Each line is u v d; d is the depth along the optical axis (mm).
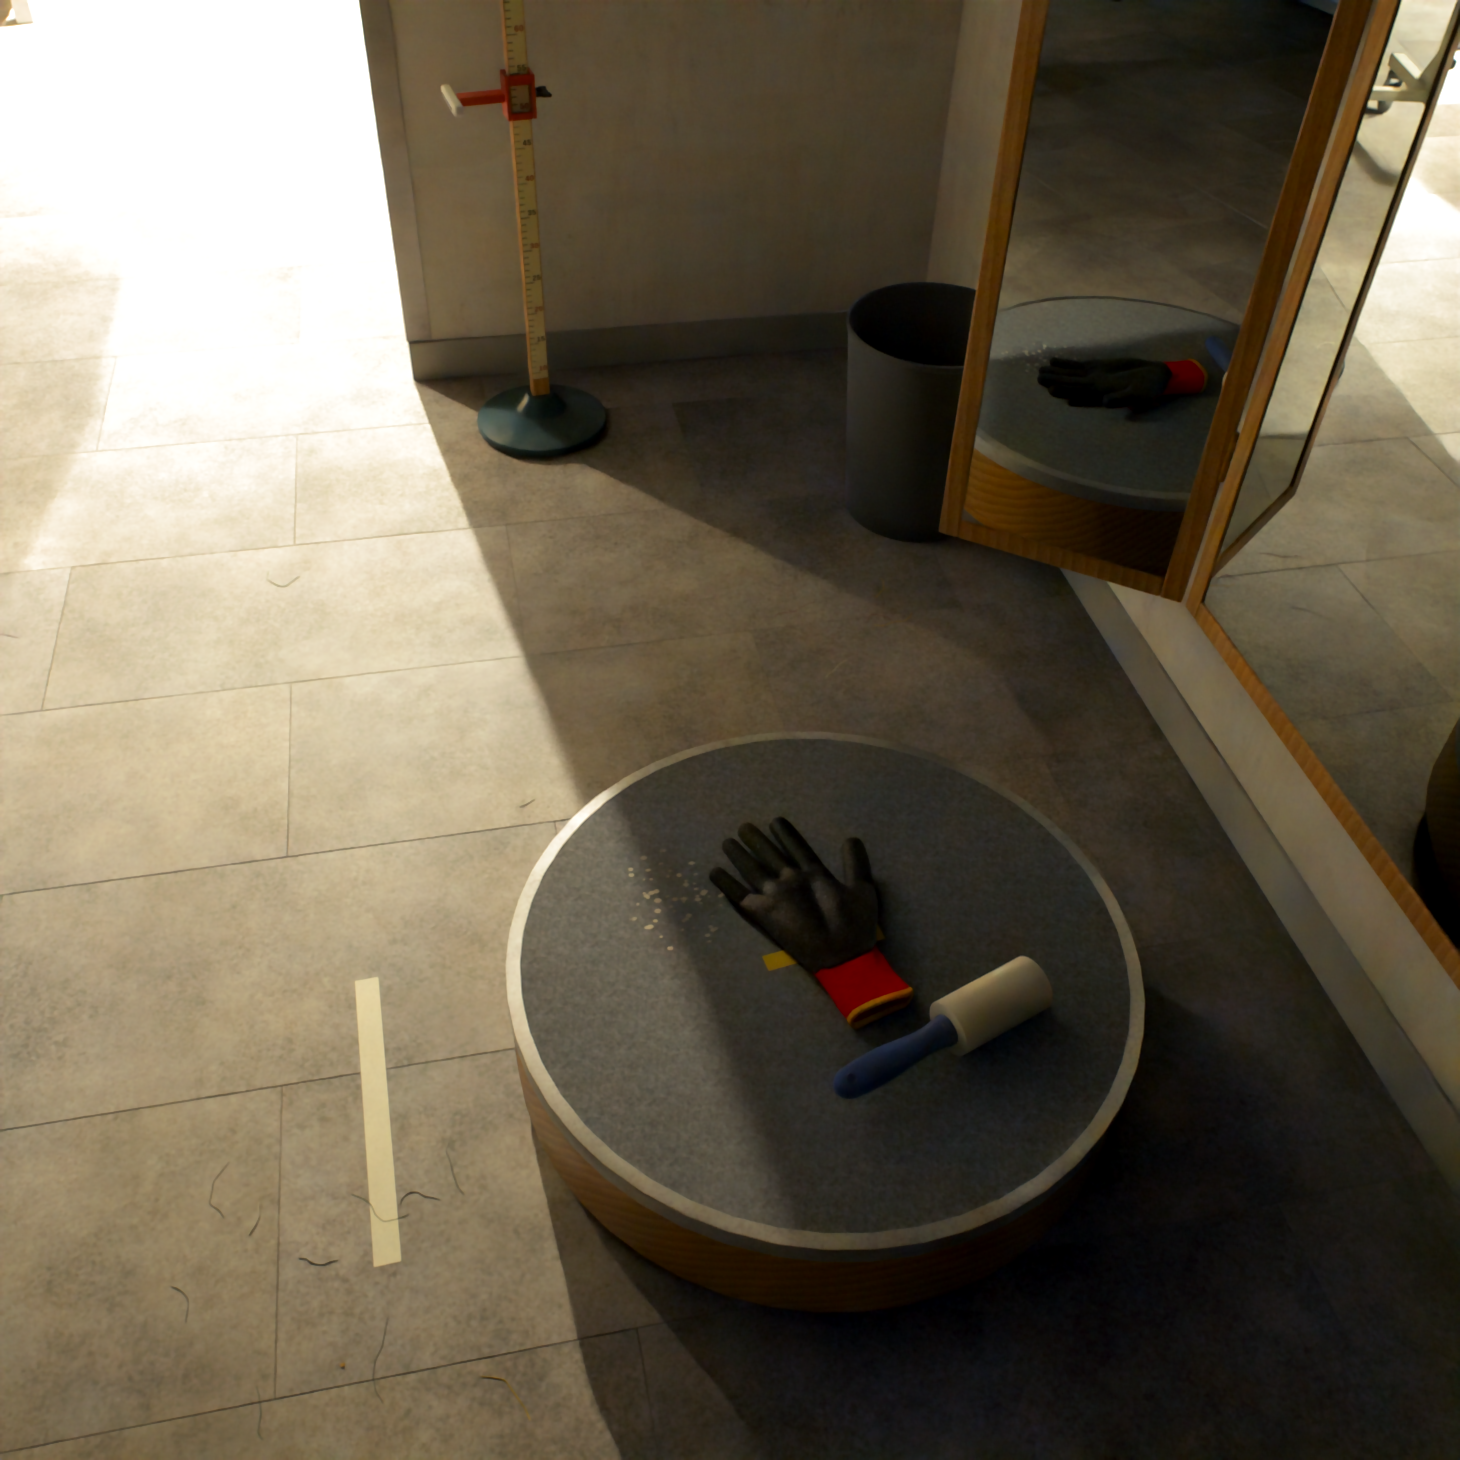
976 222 2198
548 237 2258
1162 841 1650
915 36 2163
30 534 2028
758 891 1367
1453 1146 1318
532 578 1985
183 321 2503
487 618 1917
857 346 1914
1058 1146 1188
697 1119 1197
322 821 1637
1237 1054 1437
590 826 1440
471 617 1918
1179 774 1733
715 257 2341
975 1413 1171
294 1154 1326
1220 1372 1202
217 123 3183
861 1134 1191
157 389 2331
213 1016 1436
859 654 1884
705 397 2362
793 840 1400
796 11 2101
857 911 1321
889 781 1499
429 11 1998
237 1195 1295
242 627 1889
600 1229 1280
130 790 1664
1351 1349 1219
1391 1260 1280
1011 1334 1221
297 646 1864
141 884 1560
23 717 1750
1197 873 1615
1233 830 1643
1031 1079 1235
